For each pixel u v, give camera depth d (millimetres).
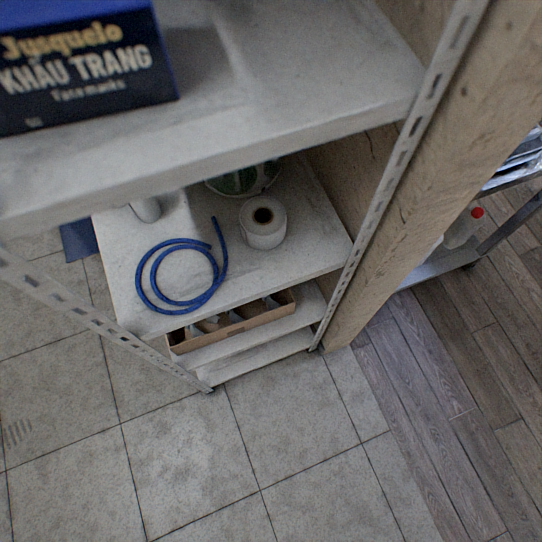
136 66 297
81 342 1488
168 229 708
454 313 1573
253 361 1348
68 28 259
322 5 396
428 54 388
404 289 1610
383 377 1465
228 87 347
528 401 1443
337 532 1263
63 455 1333
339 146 668
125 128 326
